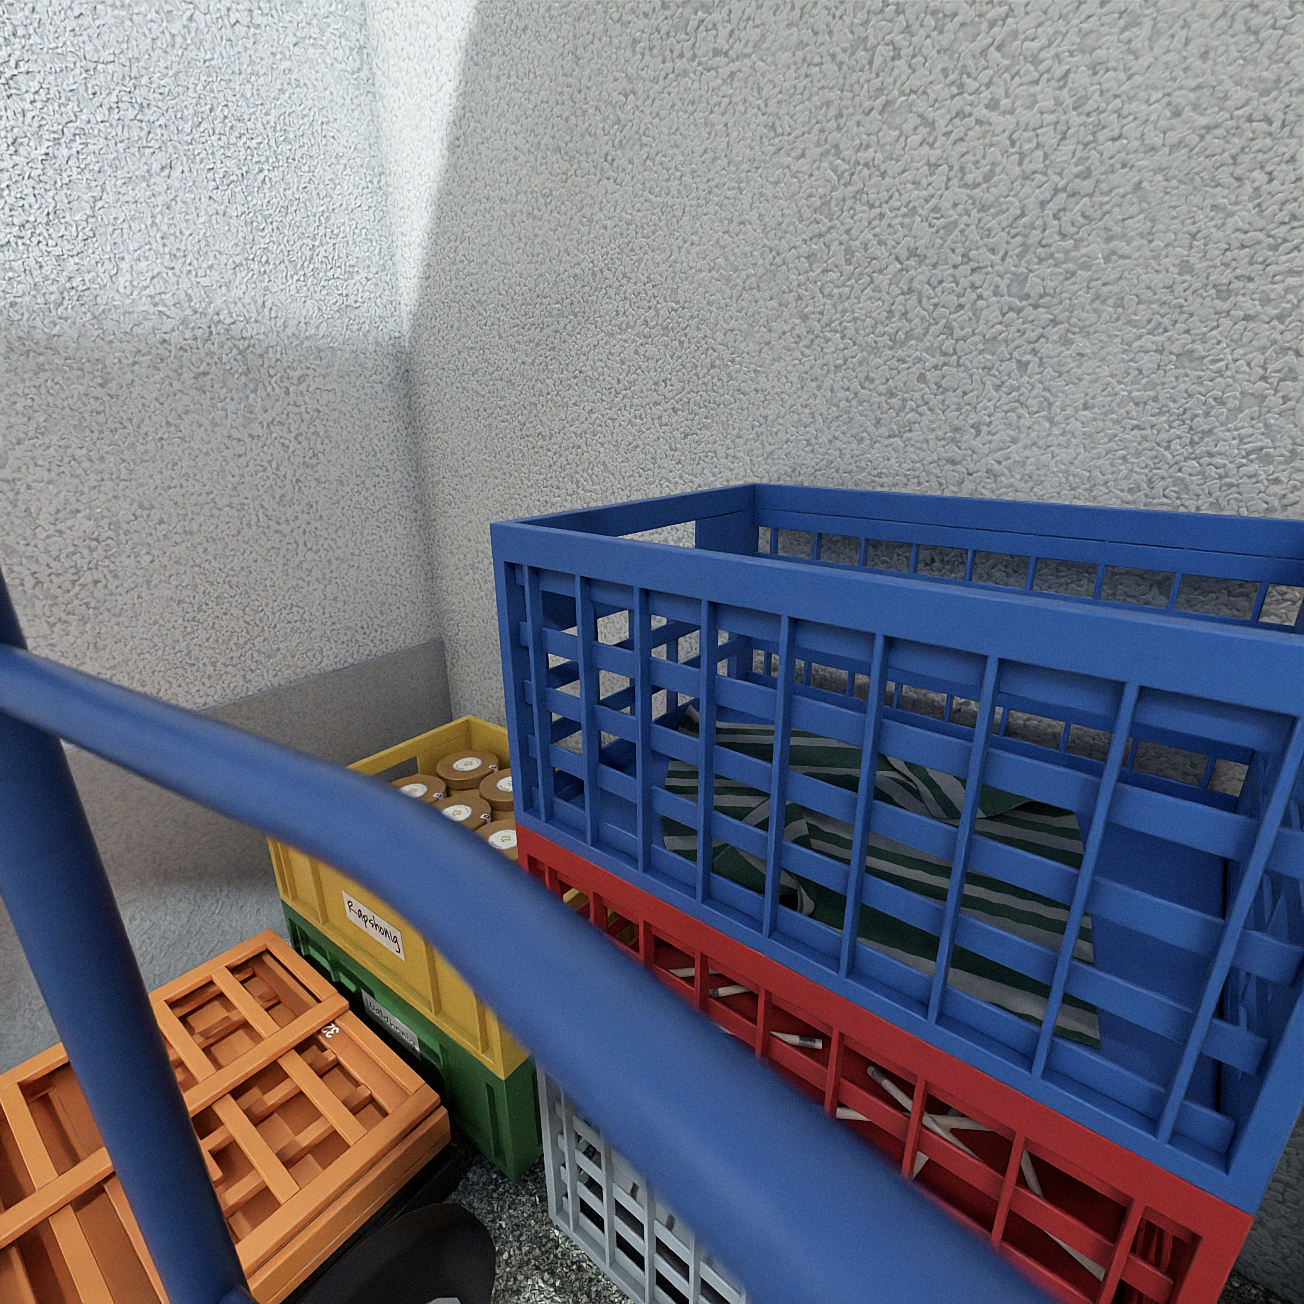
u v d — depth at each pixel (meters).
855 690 0.662
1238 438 0.445
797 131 0.559
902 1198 0.055
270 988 0.757
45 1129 0.632
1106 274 0.464
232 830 0.876
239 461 0.806
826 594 0.283
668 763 0.551
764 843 0.351
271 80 0.755
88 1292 0.485
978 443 0.539
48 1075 0.662
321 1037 0.697
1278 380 0.427
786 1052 0.381
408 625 1.031
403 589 1.012
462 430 0.913
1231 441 0.448
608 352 0.733
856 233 0.552
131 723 0.141
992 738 0.543
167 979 0.851
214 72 0.714
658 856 0.405
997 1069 0.292
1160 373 0.460
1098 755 0.546
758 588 0.303
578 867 0.445
